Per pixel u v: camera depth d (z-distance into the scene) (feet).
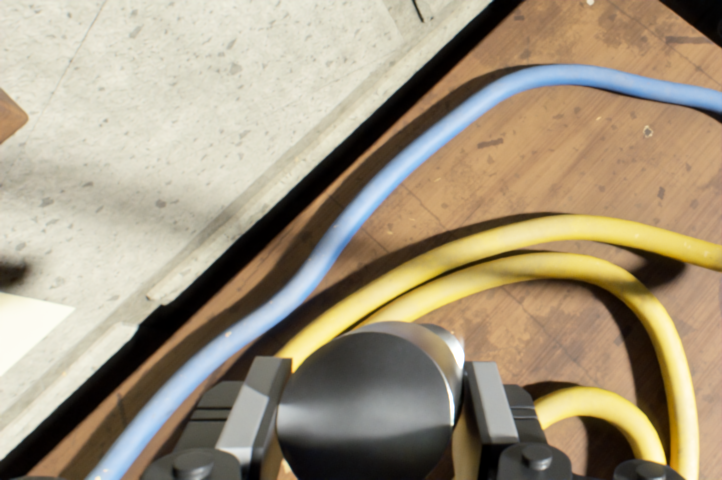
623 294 1.180
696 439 1.118
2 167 0.811
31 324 0.992
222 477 0.329
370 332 0.415
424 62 1.389
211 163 1.092
